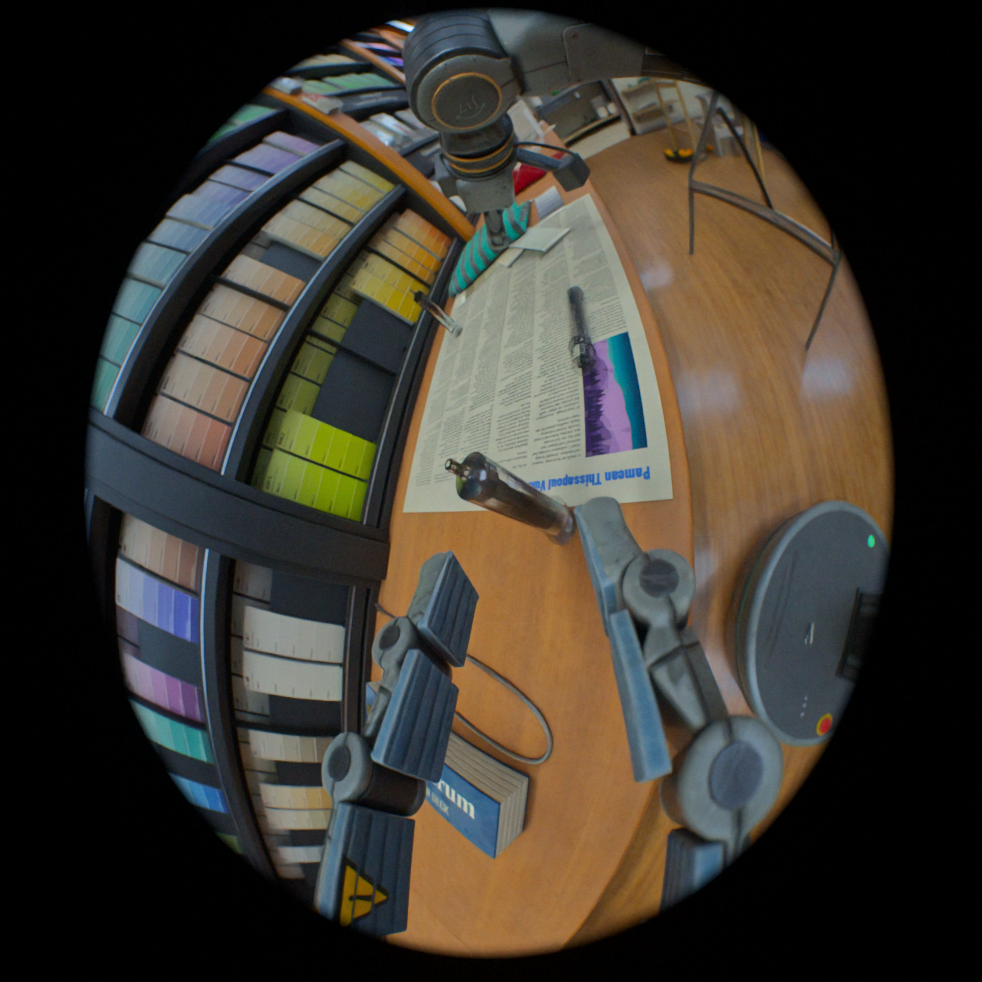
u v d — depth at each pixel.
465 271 0.361
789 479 0.381
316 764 0.185
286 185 0.170
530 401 0.196
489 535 0.190
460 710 0.158
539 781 0.099
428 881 0.092
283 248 0.209
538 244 0.252
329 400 0.295
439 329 0.410
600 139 1.640
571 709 0.107
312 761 0.179
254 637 0.182
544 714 0.116
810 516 0.219
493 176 0.124
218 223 0.098
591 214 0.204
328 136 0.188
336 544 0.249
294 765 0.162
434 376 0.352
